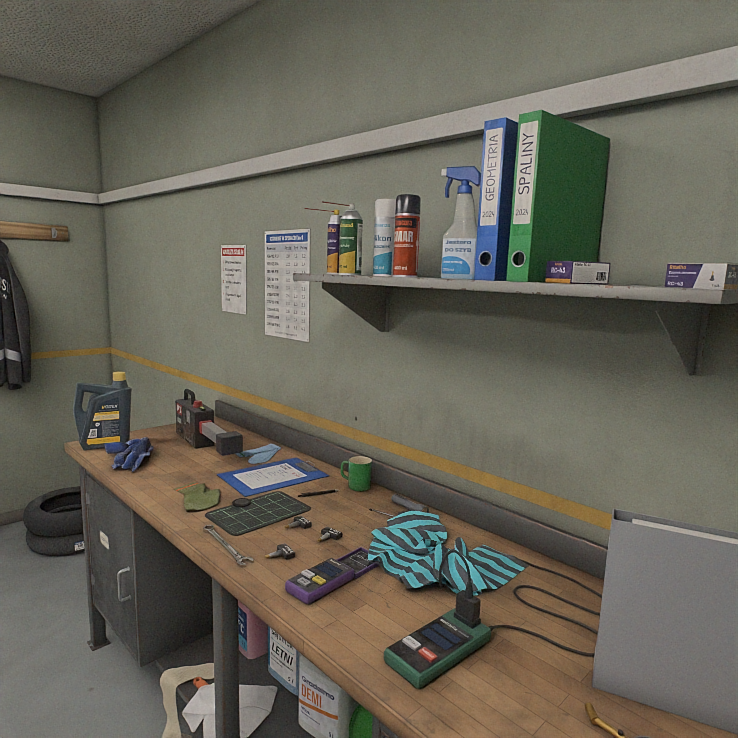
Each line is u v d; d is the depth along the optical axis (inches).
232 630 55.98
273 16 79.37
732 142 41.03
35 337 130.09
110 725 75.30
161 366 120.49
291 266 82.19
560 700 36.28
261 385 91.83
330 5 70.61
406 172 64.27
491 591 48.58
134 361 131.72
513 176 43.76
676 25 42.89
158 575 74.78
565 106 48.24
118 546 76.47
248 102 86.14
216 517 60.98
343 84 70.37
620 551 35.37
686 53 42.59
